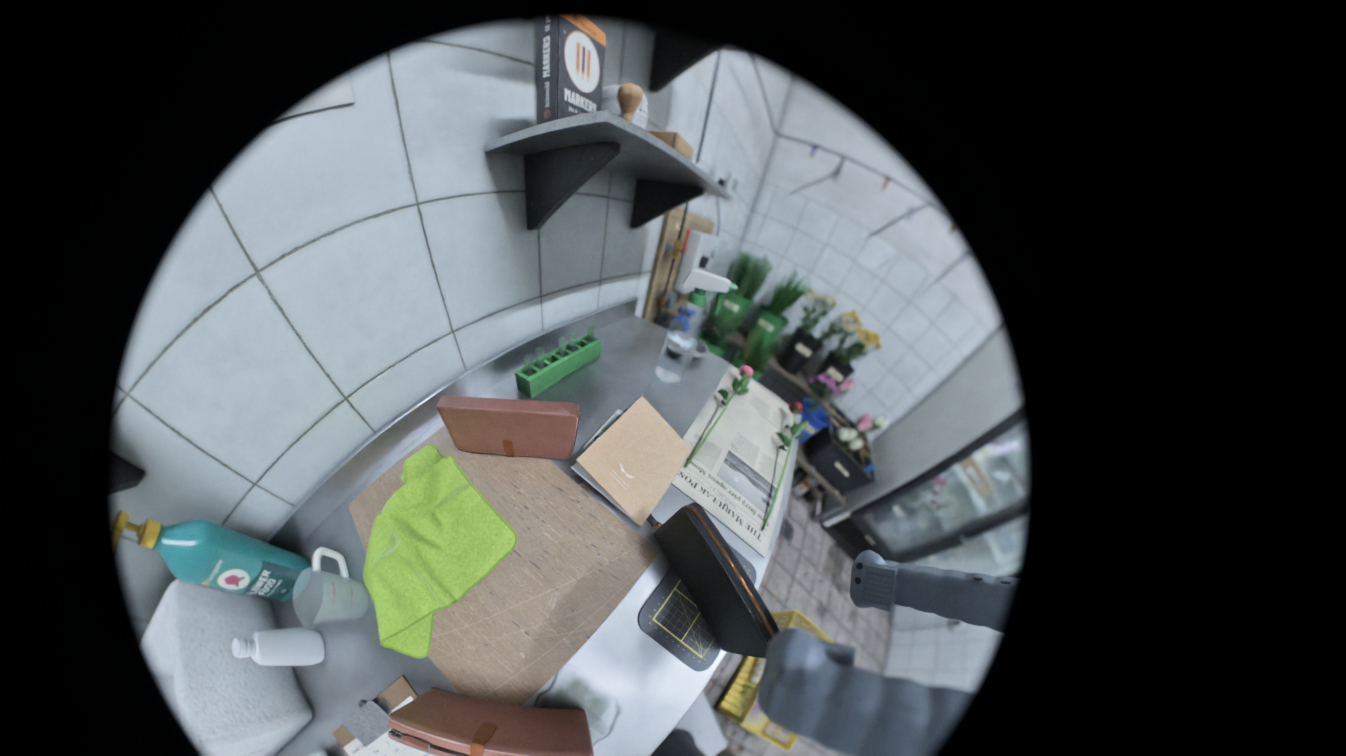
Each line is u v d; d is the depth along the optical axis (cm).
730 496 34.1
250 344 10.6
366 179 8.9
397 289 21.2
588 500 33.5
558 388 45.3
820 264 64.2
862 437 94.8
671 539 26.9
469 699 19.2
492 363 41.4
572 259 37.5
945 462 33.4
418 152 9.7
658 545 30.5
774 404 47.5
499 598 26.5
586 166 14.9
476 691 20.5
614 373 48.5
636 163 17.9
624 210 34.2
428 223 17.5
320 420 23.0
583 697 20.9
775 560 109.0
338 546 27.7
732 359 152.8
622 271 49.6
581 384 46.1
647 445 35.3
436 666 21.6
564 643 24.2
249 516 17.6
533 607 26.2
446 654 22.5
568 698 20.9
